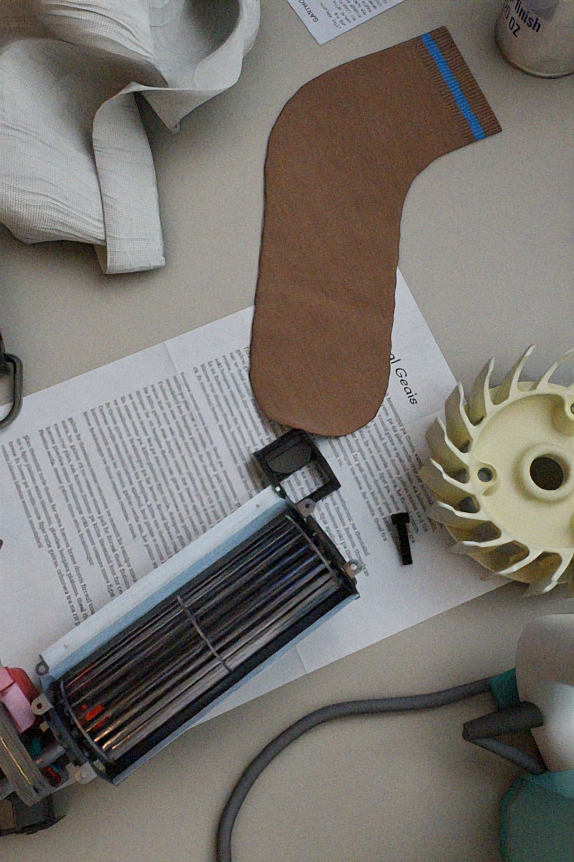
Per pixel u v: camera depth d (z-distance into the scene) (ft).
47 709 1.266
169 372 1.619
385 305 1.643
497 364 1.625
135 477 1.570
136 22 1.501
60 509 1.556
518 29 1.697
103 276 1.666
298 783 1.448
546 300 1.656
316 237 1.679
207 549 1.432
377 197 1.699
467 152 1.731
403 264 1.674
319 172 1.712
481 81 1.769
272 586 1.316
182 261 1.674
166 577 1.422
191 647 1.294
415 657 1.496
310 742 1.463
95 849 1.424
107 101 1.562
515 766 1.455
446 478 1.428
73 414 1.599
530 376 1.619
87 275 1.667
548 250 1.680
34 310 1.649
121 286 1.661
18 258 1.674
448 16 1.806
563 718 1.344
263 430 1.592
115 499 1.561
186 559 1.429
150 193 1.660
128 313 1.648
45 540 1.543
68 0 1.495
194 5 1.789
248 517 1.446
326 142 1.728
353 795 1.443
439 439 1.463
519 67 1.767
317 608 1.459
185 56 1.763
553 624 1.194
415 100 1.750
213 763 1.455
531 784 1.357
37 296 1.656
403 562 1.519
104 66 1.659
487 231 1.690
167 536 1.545
